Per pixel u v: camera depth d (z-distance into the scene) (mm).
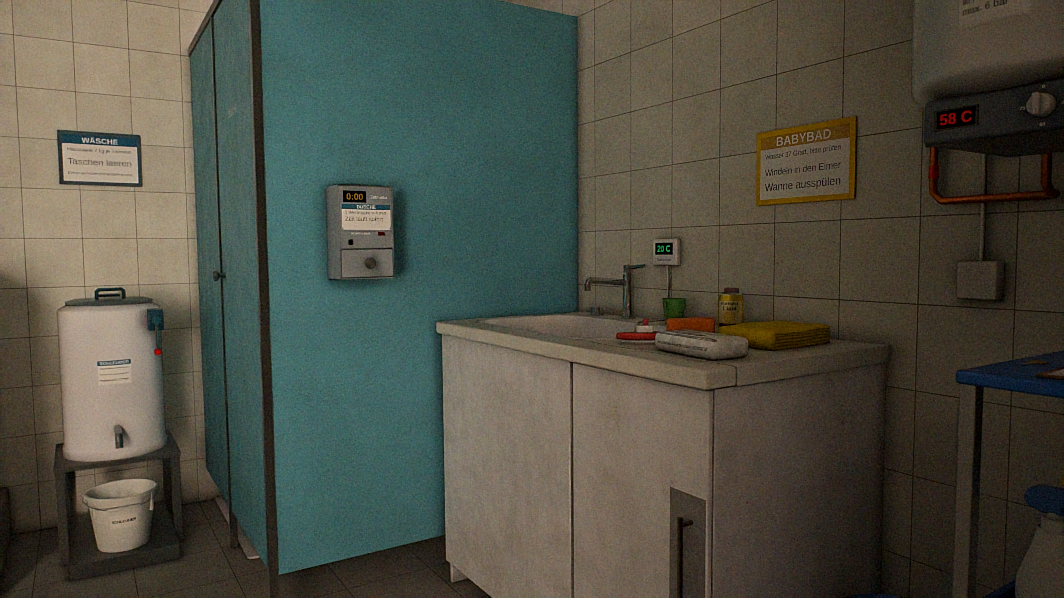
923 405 1620
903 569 1676
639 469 1552
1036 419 1427
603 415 1651
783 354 1543
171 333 3143
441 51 2360
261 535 2252
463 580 2443
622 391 1589
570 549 1790
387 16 2254
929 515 1619
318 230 2173
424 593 2352
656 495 1509
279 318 2124
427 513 2420
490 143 2477
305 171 2143
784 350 1604
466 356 2226
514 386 1986
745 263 2036
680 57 2216
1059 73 1033
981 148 1228
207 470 3252
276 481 2144
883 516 1713
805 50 1839
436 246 2387
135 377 2709
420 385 2382
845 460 1620
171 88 3092
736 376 1397
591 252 2643
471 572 2263
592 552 1711
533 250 2595
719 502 1401
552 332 2531
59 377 2926
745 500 1443
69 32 2882
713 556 1401
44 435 2908
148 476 3123
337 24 2171
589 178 2634
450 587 2393
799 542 1545
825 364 1545
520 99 2532
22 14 2796
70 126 2902
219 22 2484
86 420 2644
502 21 2477
